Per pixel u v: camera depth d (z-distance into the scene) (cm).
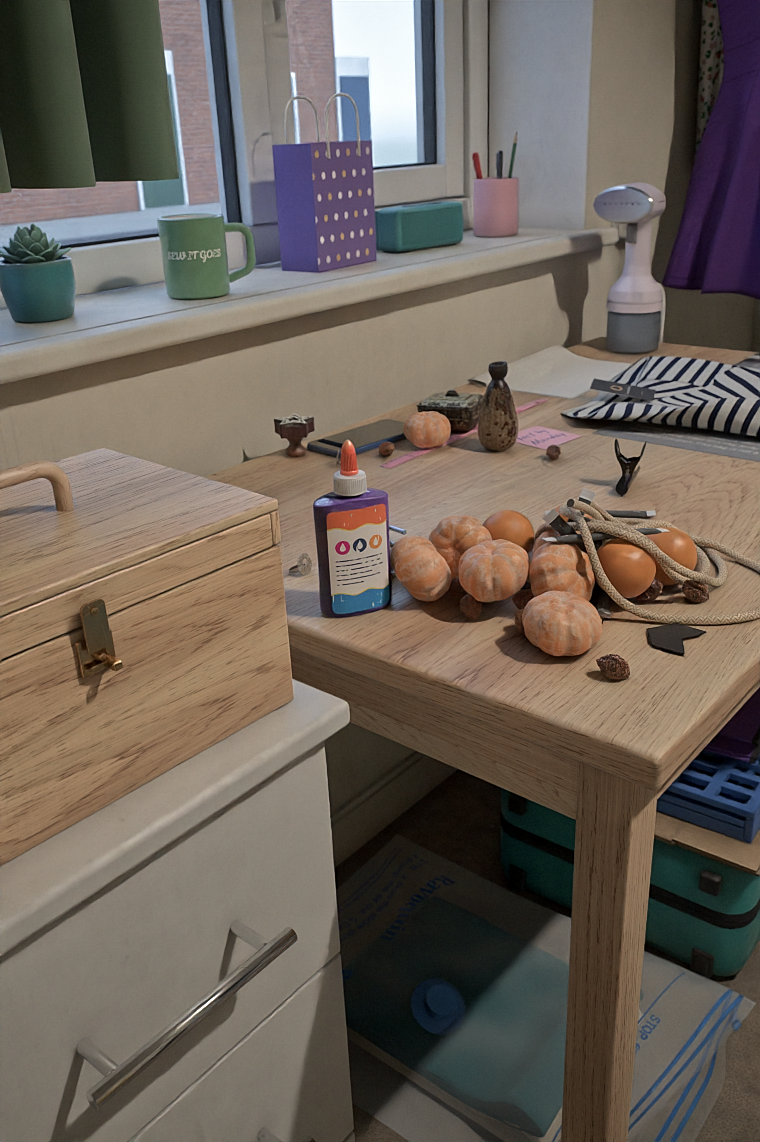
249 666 69.8
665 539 85.2
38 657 56.8
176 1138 71.8
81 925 60.0
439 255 155.7
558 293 181.4
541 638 75.1
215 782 65.3
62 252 112.4
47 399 106.9
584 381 155.8
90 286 131.5
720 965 139.3
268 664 71.2
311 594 88.7
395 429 132.6
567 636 74.5
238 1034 74.6
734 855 132.1
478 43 180.6
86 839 60.5
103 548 60.9
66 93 82.0
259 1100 78.7
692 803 137.1
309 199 138.8
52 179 84.3
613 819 72.1
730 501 105.7
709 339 238.7
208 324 115.6
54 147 83.2
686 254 196.0
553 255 169.0
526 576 81.6
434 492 112.0
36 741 58.1
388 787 173.5
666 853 138.1
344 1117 89.6
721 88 183.6
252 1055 76.6
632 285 168.6
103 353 105.7
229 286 126.4
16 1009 57.7
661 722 67.8
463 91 182.9
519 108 183.2
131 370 114.3
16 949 56.7
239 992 73.5
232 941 71.5
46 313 112.1
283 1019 78.7
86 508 67.6
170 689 64.9
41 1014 59.2
